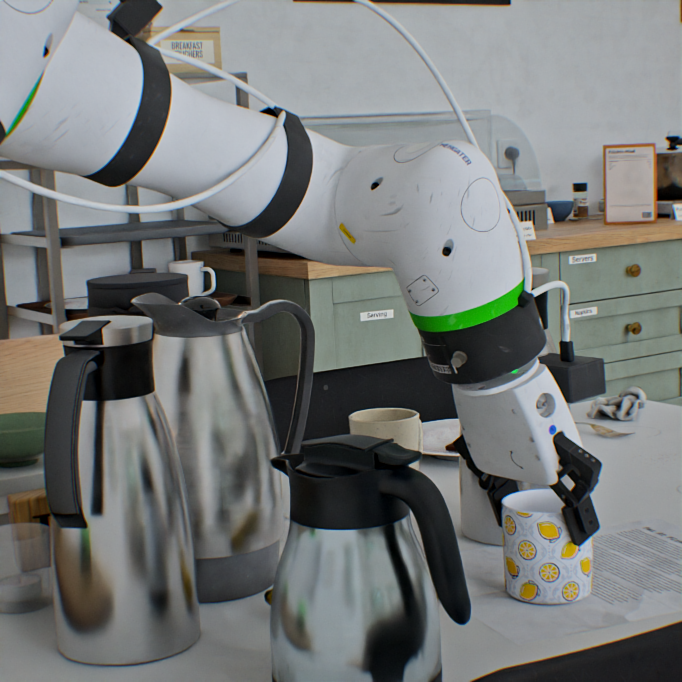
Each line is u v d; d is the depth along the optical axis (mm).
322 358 3045
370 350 3126
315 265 2986
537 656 1084
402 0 3682
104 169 1037
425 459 1758
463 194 1061
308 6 3546
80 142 1002
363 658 960
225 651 1124
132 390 1098
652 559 1312
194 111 1062
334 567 964
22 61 772
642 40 4219
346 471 973
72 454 1033
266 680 1060
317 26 3567
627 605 1189
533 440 1143
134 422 1094
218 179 1089
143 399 1105
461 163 1061
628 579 1257
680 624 936
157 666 1099
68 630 1113
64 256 3246
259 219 1124
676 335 3670
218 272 3343
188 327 1219
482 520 1381
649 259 3583
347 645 959
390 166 1093
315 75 3579
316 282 3016
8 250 3168
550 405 1150
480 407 1165
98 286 1364
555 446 1149
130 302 1355
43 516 1358
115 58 1006
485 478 1234
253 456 1234
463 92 3855
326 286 3031
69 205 3240
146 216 3353
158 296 1286
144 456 1095
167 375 1223
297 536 987
